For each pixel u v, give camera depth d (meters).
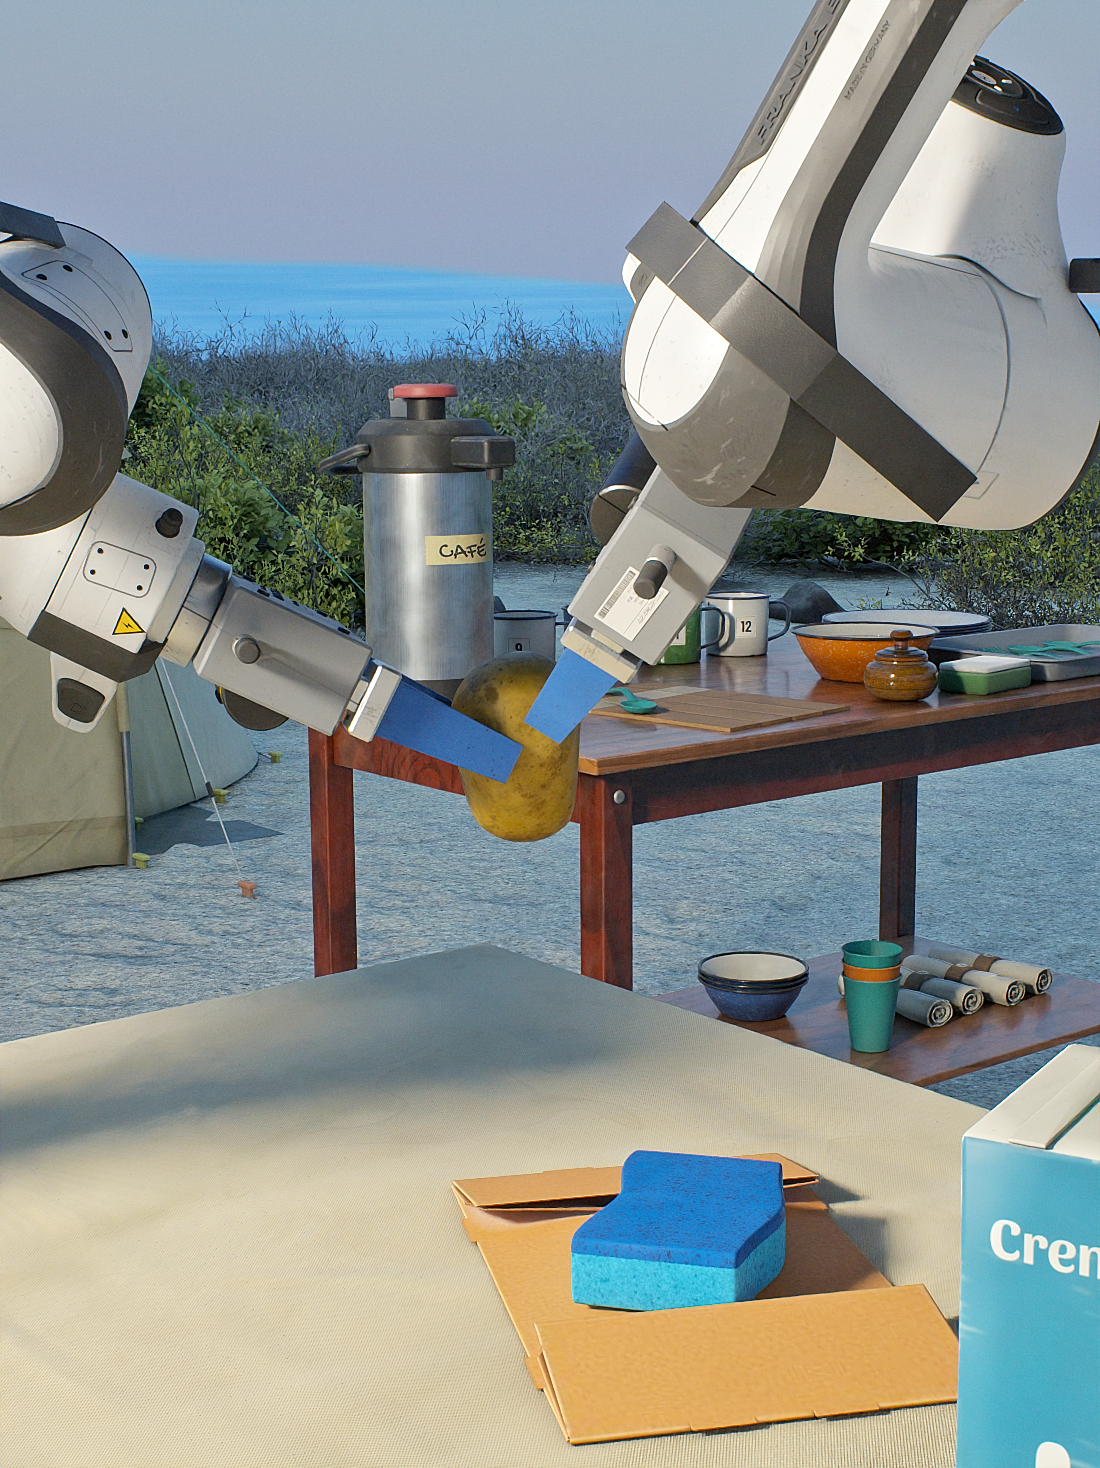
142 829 5.230
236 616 0.950
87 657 0.978
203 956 4.067
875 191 0.681
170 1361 0.778
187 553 0.986
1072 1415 0.428
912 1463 0.699
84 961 4.038
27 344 0.828
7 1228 0.902
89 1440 0.718
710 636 2.821
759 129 0.704
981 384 0.726
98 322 0.879
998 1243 0.432
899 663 2.377
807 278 0.684
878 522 12.106
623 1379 0.739
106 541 0.957
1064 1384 0.428
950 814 5.359
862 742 2.332
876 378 0.705
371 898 4.521
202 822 5.307
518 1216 0.899
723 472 0.714
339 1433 0.723
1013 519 0.775
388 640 2.393
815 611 9.718
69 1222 0.906
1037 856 4.875
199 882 4.680
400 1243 0.882
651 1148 0.991
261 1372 0.769
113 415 0.854
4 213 0.862
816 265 0.685
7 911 4.432
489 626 2.426
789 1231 0.880
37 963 4.026
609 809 2.098
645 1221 0.812
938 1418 0.729
